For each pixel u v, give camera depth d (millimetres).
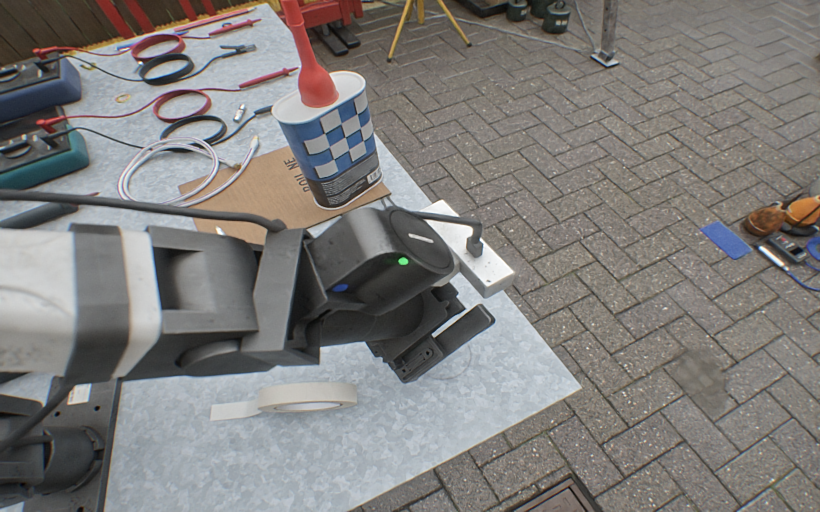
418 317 323
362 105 435
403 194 553
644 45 2066
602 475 1028
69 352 158
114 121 657
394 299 237
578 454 1058
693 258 1372
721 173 1576
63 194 192
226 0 2151
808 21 2181
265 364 223
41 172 567
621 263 1369
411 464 375
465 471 1046
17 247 149
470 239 283
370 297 232
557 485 1021
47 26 1884
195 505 360
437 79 1944
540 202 1524
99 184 581
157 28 2026
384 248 206
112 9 1604
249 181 568
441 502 1009
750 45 2054
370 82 1946
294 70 708
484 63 2007
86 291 153
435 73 1971
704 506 980
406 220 244
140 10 1689
